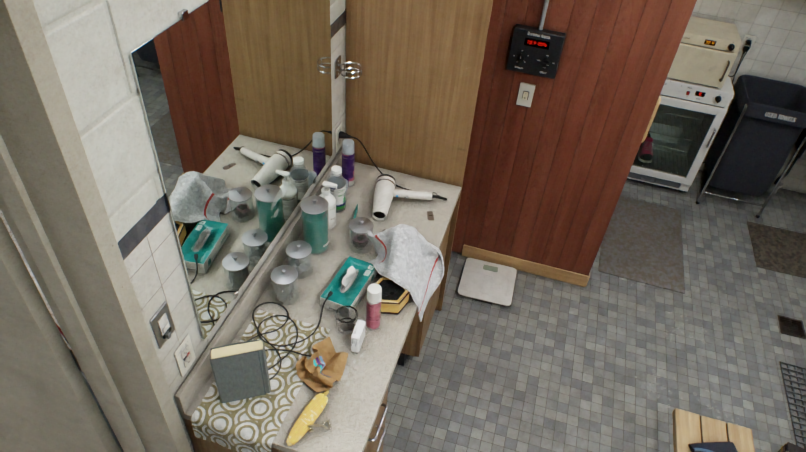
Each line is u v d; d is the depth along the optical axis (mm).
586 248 3270
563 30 2555
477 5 2123
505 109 2872
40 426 1914
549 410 2830
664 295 3443
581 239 3240
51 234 1227
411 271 2152
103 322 1402
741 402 2941
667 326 3271
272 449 1745
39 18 953
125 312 1354
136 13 1167
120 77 1168
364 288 2123
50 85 991
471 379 2926
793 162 4038
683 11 2373
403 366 2953
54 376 1629
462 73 2308
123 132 1217
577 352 3095
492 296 3304
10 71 959
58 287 1327
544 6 2491
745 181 3927
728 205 4124
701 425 2322
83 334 1437
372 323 2006
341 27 2280
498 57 2715
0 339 1575
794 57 3743
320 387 1831
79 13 1035
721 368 3087
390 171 2698
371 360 1941
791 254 3781
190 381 1734
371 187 2602
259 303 2080
